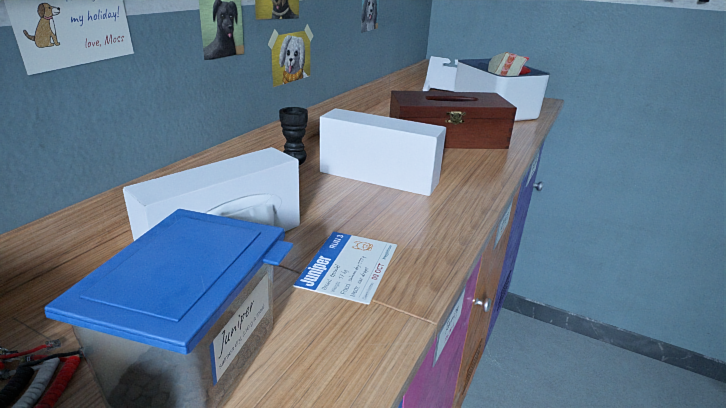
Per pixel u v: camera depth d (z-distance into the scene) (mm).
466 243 730
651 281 1664
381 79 1386
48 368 465
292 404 455
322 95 1148
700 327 1649
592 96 1516
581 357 1759
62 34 575
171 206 579
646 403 1585
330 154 917
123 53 652
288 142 910
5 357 475
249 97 911
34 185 592
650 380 1675
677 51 1365
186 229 479
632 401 1590
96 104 638
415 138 832
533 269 1860
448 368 958
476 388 1609
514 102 1266
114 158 683
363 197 854
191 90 779
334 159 918
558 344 1814
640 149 1513
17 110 553
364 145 878
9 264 572
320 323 557
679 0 1317
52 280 605
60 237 622
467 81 1352
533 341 1823
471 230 766
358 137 876
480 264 989
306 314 570
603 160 1578
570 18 1457
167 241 458
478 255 720
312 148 1058
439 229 764
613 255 1690
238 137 899
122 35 644
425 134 826
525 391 1607
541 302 1902
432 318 573
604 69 1470
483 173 976
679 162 1476
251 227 493
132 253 441
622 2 1379
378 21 1310
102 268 419
